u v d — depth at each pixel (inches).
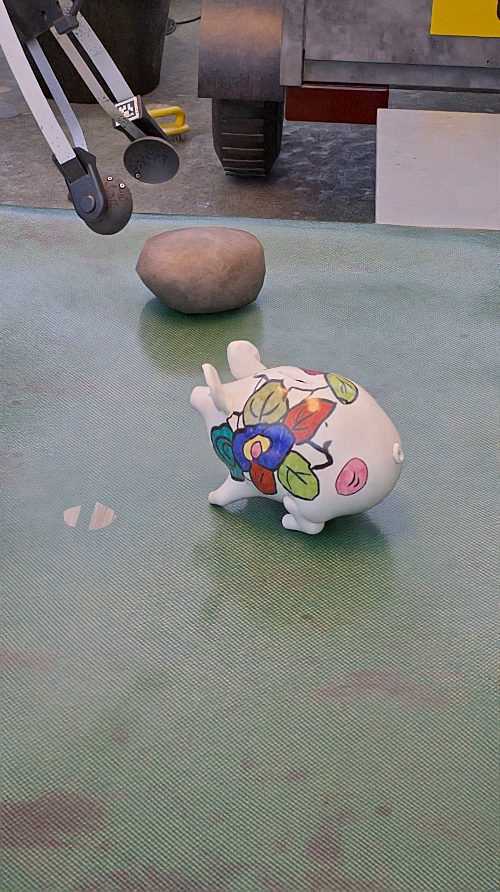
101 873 34.04
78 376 52.62
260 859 34.50
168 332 55.50
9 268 59.53
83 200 40.49
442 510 46.18
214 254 55.41
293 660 40.30
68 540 44.63
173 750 37.34
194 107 159.62
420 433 49.95
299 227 62.04
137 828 35.19
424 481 47.53
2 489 46.72
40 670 39.72
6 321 55.90
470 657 40.27
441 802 36.09
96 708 38.50
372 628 41.48
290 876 34.10
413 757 37.33
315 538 44.94
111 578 43.11
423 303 57.75
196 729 37.97
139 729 37.90
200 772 36.75
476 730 38.01
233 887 33.80
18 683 39.29
